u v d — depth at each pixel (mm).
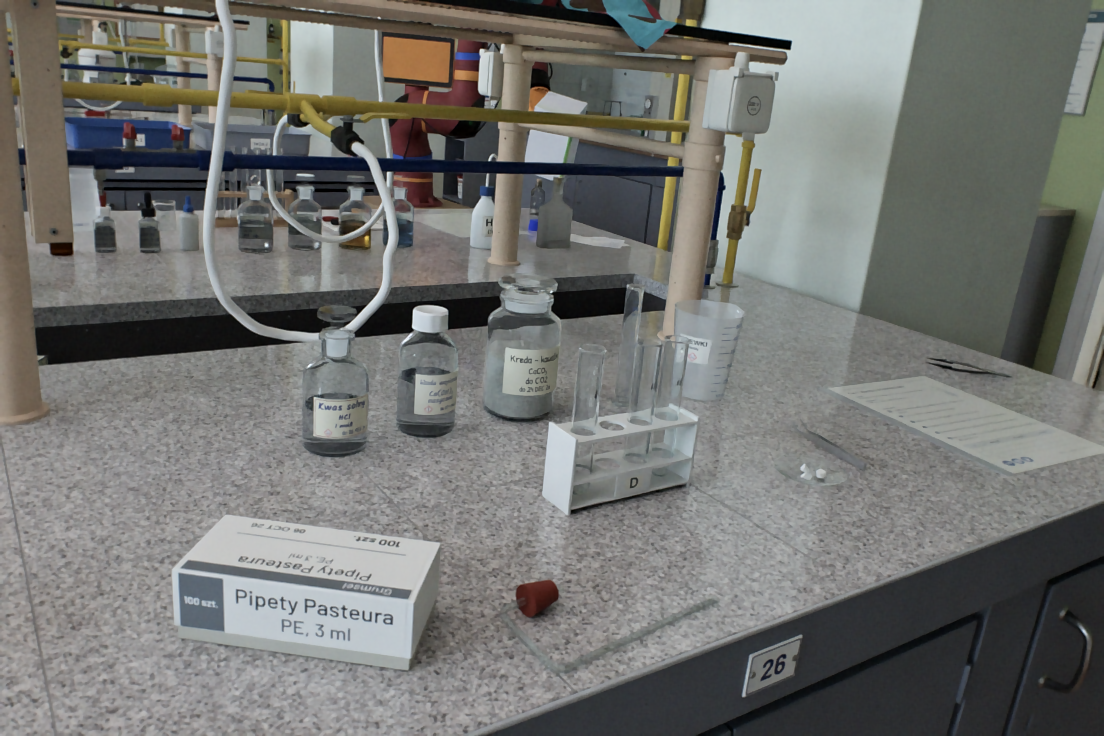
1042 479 1043
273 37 11314
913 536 876
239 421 992
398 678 607
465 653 639
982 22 1779
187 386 1077
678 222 1410
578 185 5798
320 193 3451
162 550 731
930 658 939
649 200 5239
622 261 2047
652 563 782
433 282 1690
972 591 889
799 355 1445
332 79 4131
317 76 4279
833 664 782
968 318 2087
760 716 793
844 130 1831
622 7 1321
